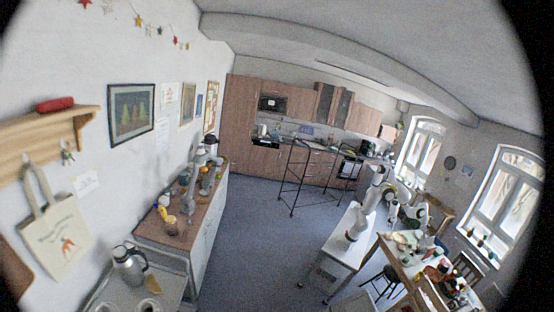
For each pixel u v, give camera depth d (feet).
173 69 3.966
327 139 13.394
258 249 6.764
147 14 2.255
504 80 1.564
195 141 7.091
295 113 11.652
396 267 3.860
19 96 0.651
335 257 4.108
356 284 5.319
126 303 1.754
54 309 0.797
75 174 1.621
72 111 1.094
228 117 11.045
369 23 3.165
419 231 5.100
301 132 13.042
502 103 2.396
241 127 11.277
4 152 0.547
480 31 1.143
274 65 11.490
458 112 5.168
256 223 8.298
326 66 9.619
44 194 1.093
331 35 4.614
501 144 3.719
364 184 11.443
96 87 1.766
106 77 1.908
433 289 2.145
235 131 11.379
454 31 1.675
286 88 11.050
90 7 1.115
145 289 2.129
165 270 2.596
